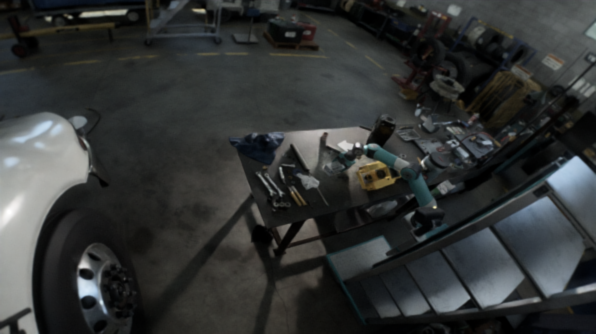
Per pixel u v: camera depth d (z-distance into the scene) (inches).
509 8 161.41
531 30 152.82
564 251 25.17
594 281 70.59
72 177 32.47
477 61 181.55
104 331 28.67
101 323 29.32
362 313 58.24
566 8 122.84
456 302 36.75
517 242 24.41
